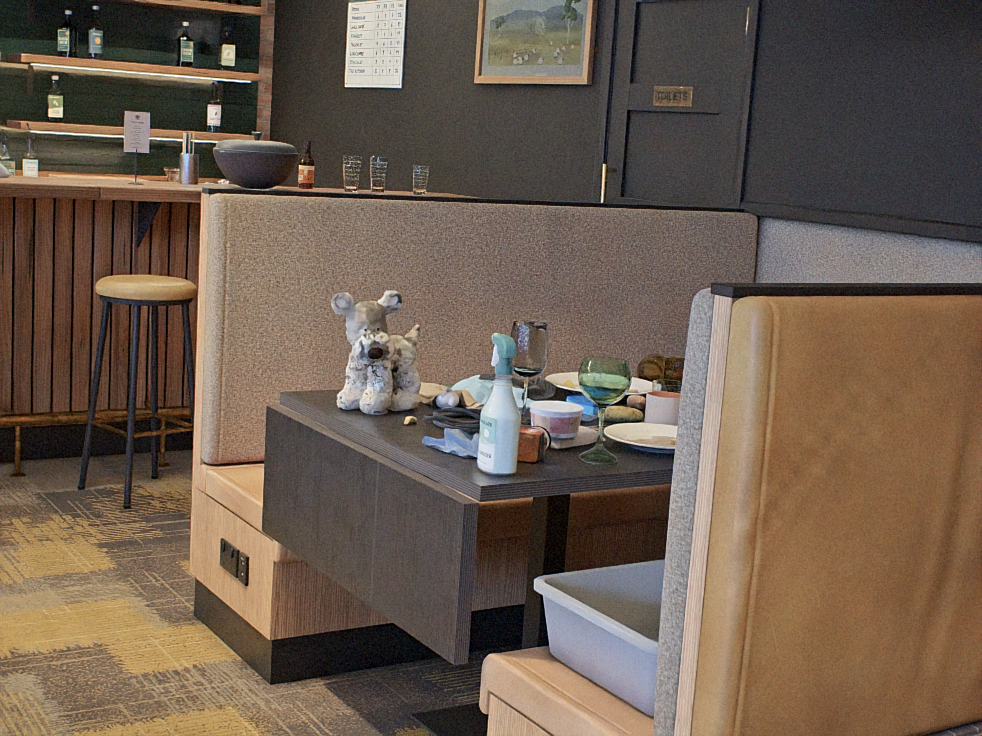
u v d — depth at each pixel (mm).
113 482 5169
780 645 2025
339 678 3482
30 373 5341
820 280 4356
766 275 4558
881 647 2146
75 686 3328
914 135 4166
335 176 7493
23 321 5293
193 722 3174
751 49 4725
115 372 5516
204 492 3713
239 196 3622
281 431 3146
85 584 4044
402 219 3871
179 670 3465
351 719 3247
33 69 7442
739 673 1990
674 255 4393
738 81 4808
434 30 6551
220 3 7604
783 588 2006
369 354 2989
